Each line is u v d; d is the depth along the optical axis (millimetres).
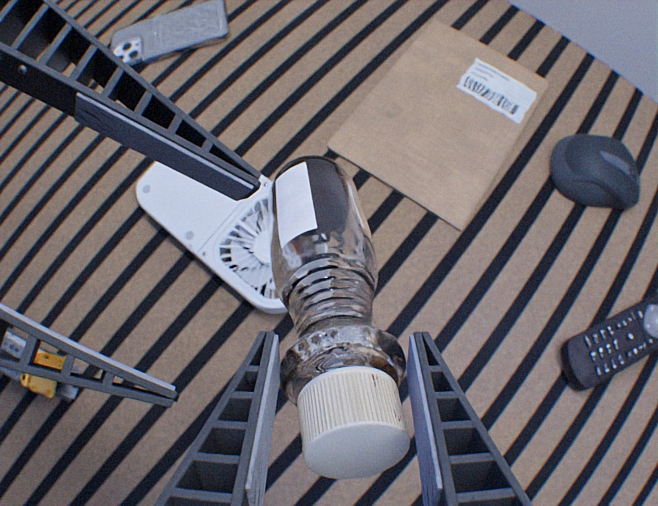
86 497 382
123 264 456
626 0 404
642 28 416
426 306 423
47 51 107
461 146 467
